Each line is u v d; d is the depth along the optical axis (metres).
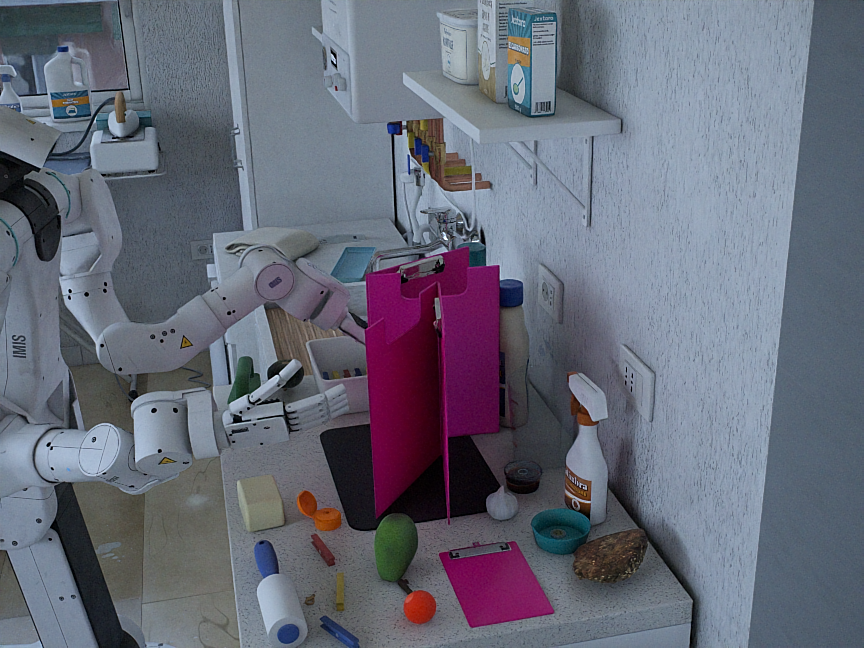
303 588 1.556
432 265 1.907
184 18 4.154
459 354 1.899
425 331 1.770
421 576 1.577
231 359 2.859
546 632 1.471
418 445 1.811
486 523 1.703
